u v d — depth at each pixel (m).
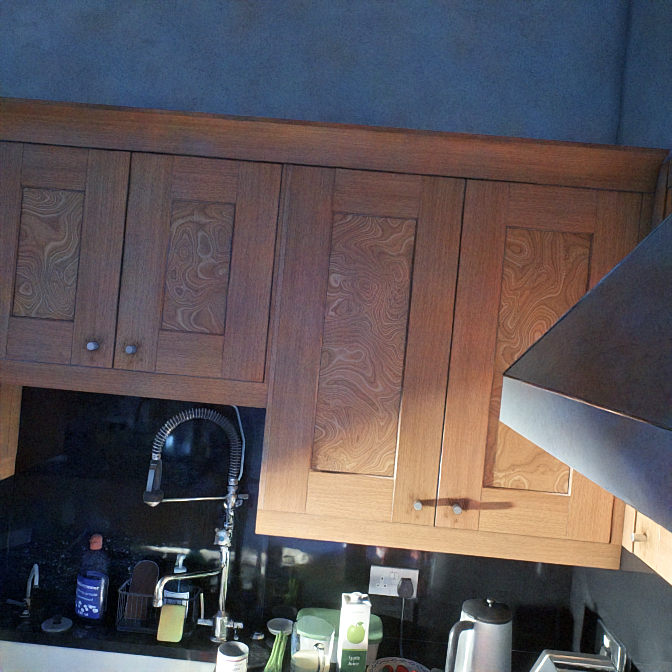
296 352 1.607
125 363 1.621
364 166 1.594
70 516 1.956
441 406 1.596
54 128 1.614
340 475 1.606
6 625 1.797
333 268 1.610
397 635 1.926
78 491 1.955
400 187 1.596
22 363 1.630
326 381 1.612
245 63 1.948
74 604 1.958
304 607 1.935
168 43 1.956
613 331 0.504
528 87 1.921
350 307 1.609
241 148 1.602
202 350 1.615
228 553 1.821
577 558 1.592
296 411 1.608
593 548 1.590
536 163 1.572
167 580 1.586
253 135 1.588
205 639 1.818
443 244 1.593
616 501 1.585
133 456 1.948
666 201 1.523
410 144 1.569
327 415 1.613
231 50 1.950
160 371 1.619
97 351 1.623
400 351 1.606
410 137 1.551
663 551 1.384
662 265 0.512
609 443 0.405
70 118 1.598
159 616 1.930
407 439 1.599
